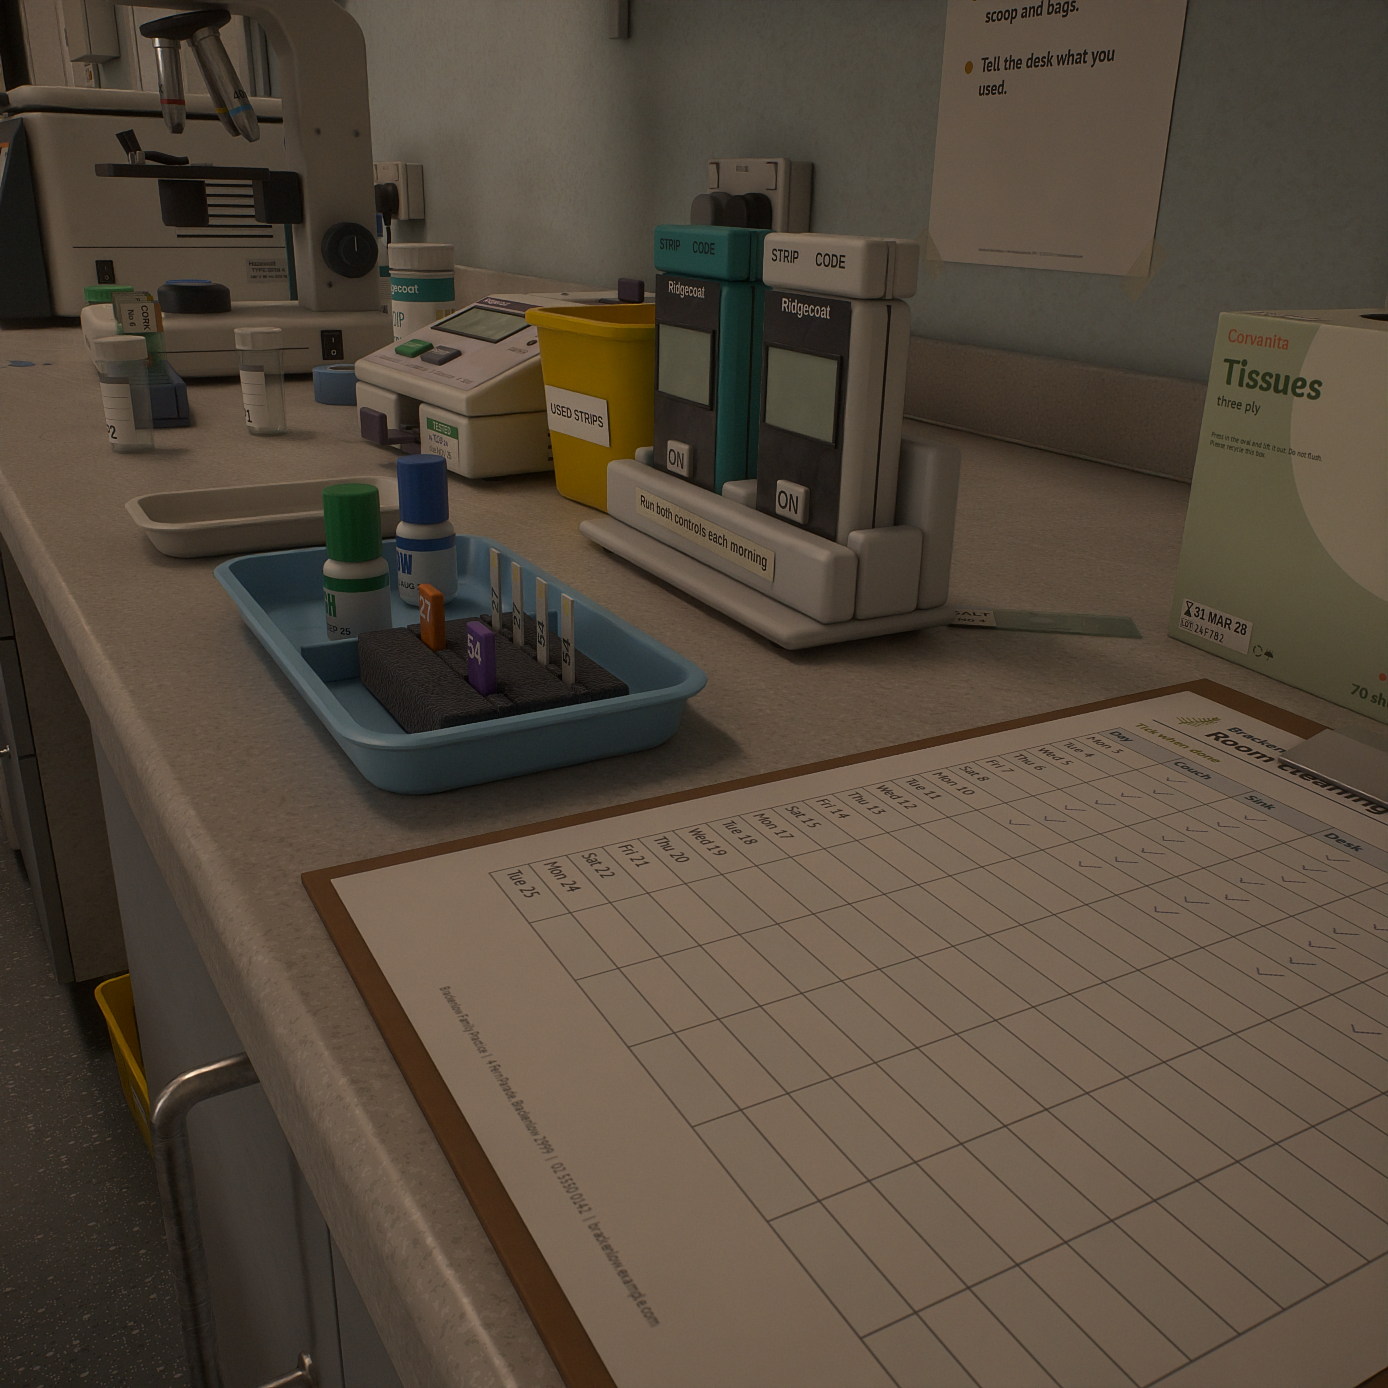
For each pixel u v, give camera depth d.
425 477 0.498
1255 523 0.469
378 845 0.338
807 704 0.438
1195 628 0.501
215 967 0.322
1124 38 0.802
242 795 0.364
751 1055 0.254
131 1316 1.291
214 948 0.318
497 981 0.276
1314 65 0.705
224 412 0.955
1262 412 0.460
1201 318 0.791
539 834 0.338
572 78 1.394
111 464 0.774
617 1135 0.232
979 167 0.921
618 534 0.599
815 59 1.053
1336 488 0.437
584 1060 0.251
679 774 0.384
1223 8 0.744
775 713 0.430
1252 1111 0.242
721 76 1.165
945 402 0.967
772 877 0.320
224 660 0.465
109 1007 1.554
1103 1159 0.229
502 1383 0.188
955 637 0.509
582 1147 0.229
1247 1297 0.201
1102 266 0.845
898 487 0.497
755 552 0.511
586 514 0.685
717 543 0.536
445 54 1.661
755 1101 0.241
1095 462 0.854
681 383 0.576
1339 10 0.688
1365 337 0.420
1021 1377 0.186
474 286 1.664
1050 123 0.861
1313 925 0.305
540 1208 0.215
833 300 0.468
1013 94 0.884
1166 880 0.324
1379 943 0.298
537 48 1.449
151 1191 1.450
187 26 1.035
